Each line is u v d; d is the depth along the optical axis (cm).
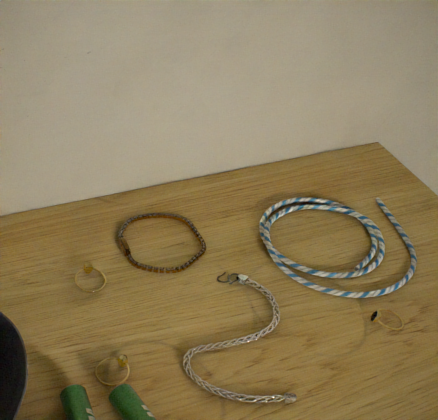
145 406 59.1
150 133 75.3
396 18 80.3
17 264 69.2
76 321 65.7
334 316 69.1
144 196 77.0
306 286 71.2
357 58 80.8
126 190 77.4
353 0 77.1
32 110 69.4
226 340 66.0
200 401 61.7
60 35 67.1
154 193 77.4
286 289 70.7
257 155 81.7
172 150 77.3
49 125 70.8
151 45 70.9
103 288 68.4
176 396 61.7
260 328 67.3
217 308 68.3
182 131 76.7
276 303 68.8
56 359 62.9
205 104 76.2
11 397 58.6
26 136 70.4
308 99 80.8
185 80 74.0
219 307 68.4
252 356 65.2
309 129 82.8
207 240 73.8
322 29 77.3
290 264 72.5
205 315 67.6
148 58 71.4
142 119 74.3
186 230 74.4
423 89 86.4
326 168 83.0
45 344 63.8
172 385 62.4
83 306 66.8
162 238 73.3
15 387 59.1
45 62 67.8
